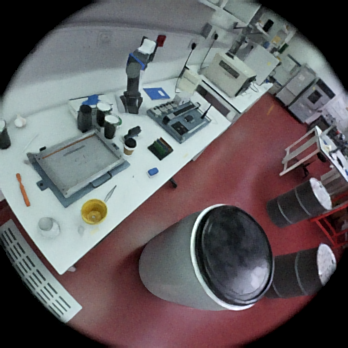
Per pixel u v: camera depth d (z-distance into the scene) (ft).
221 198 6.947
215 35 4.743
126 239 4.551
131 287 3.953
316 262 3.934
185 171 6.896
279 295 4.753
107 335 3.122
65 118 2.918
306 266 4.150
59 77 2.584
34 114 2.671
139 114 3.791
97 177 2.442
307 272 4.038
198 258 1.944
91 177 2.383
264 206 7.901
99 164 2.611
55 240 1.913
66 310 3.072
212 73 5.381
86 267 3.775
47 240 1.871
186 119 4.327
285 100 20.278
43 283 3.157
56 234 1.878
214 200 6.720
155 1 2.695
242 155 9.486
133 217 4.969
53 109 2.903
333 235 9.262
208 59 6.467
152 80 4.822
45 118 2.732
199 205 6.262
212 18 4.391
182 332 3.784
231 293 1.838
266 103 17.867
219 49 6.449
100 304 3.466
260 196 8.179
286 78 20.464
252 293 1.935
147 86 4.640
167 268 2.412
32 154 2.157
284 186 9.784
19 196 1.960
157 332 3.582
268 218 7.565
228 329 4.226
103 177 2.582
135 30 2.739
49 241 1.876
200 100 5.546
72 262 1.873
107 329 3.209
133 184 2.815
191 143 4.085
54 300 3.067
